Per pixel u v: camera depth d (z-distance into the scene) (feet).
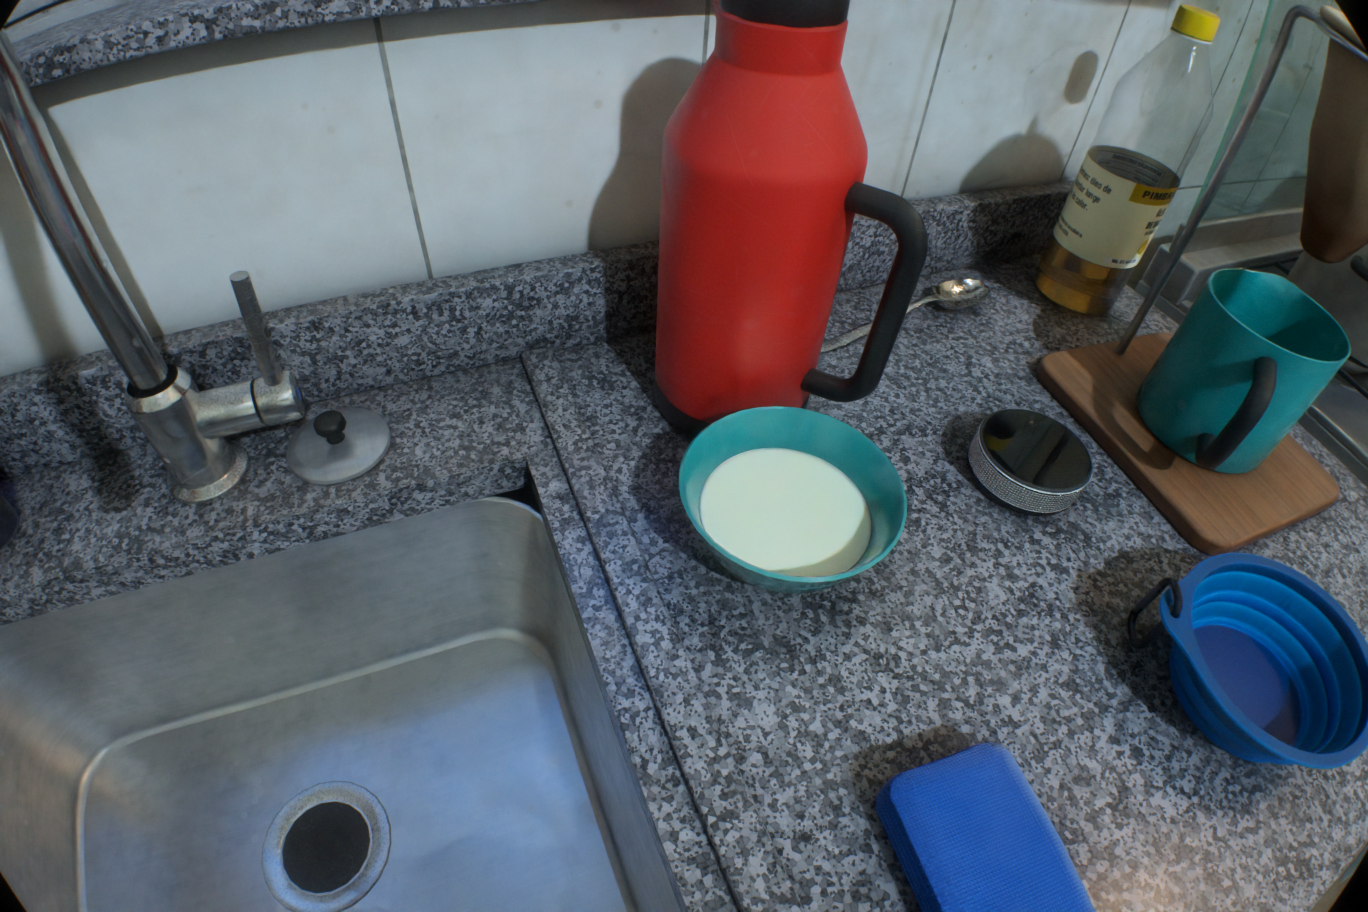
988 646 1.210
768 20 0.964
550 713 1.680
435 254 1.512
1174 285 2.072
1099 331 1.912
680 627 1.210
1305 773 1.038
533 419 1.550
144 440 1.430
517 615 1.783
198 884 1.340
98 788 1.448
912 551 1.348
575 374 1.663
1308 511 1.412
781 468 1.348
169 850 1.380
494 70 1.287
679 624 1.214
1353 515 1.466
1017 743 1.087
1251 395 1.212
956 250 2.029
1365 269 1.538
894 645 1.205
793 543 1.224
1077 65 1.805
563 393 1.576
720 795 0.994
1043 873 0.865
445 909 1.365
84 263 0.977
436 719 1.651
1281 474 1.485
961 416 1.627
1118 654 1.204
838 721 1.106
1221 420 1.389
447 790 1.537
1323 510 1.473
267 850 1.405
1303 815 0.985
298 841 1.429
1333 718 1.039
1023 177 2.045
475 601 1.734
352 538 1.449
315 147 1.254
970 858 0.879
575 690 1.543
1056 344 1.853
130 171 1.137
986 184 2.008
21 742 1.289
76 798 1.411
